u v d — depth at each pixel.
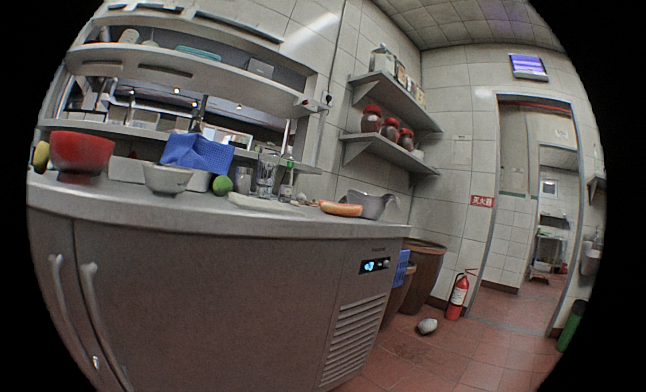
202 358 0.343
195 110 5.770
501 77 1.384
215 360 0.362
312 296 0.513
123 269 0.250
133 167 0.450
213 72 0.807
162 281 0.297
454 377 0.771
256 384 0.433
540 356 0.550
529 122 1.963
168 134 0.660
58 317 0.109
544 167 3.748
